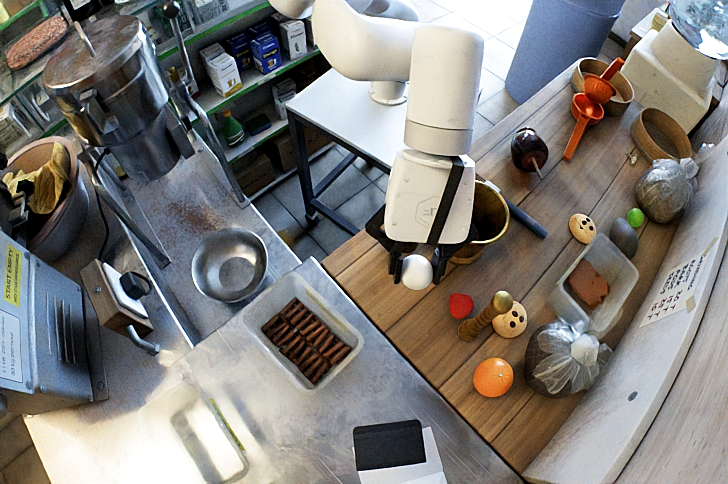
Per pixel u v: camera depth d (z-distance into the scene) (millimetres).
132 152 601
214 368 556
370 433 508
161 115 602
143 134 577
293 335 563
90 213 694
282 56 1305
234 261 763
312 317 575
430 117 361
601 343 555
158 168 664
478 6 2605
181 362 559
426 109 359
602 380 499
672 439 263
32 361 400
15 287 410
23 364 375
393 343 577
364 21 351
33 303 445
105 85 443
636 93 978
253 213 823
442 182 401
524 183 706
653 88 910
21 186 463
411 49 377
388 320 590
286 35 1202
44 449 472
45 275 497
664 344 396
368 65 366
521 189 701
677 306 433
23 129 711
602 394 461
